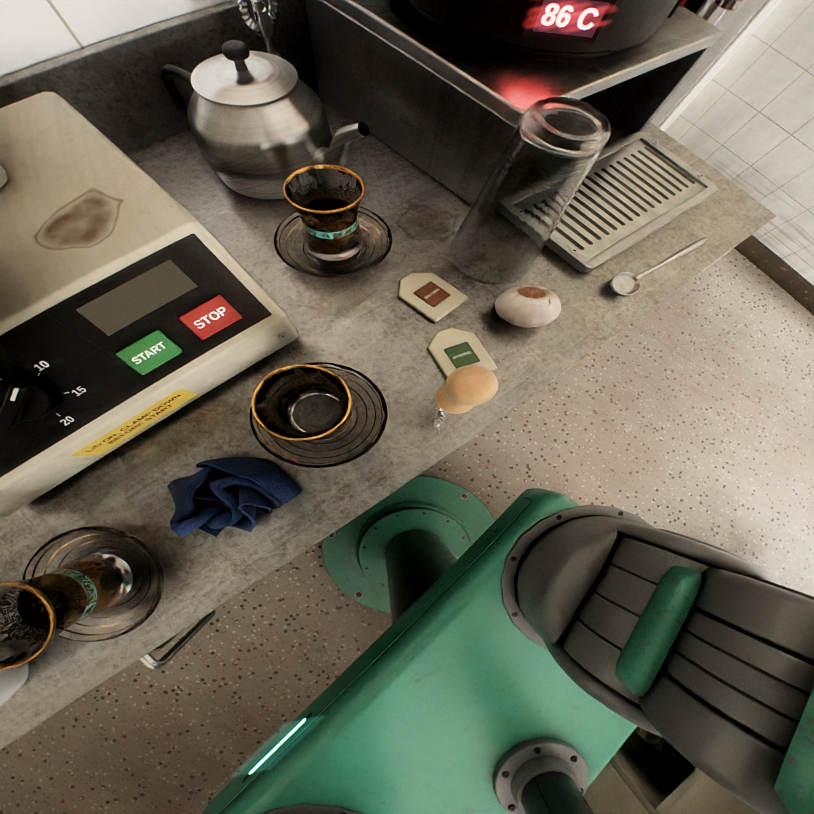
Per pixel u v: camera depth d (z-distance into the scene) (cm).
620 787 70.3
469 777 29.3
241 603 106.4
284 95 26.8
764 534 124.9
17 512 28.1
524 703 31.1
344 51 32.0
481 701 30.9
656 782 88.4
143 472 29.7
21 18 24.0
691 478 127.2
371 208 37.2
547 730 30.7
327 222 27.9
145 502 29.2
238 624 105.0
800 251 134.8
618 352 135.6
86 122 23.5
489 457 122.8
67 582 21.8
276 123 28.1
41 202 21.6
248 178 32.4
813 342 145.7
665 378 135.0
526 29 24.1
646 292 37.8
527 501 38.4
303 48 36.7
